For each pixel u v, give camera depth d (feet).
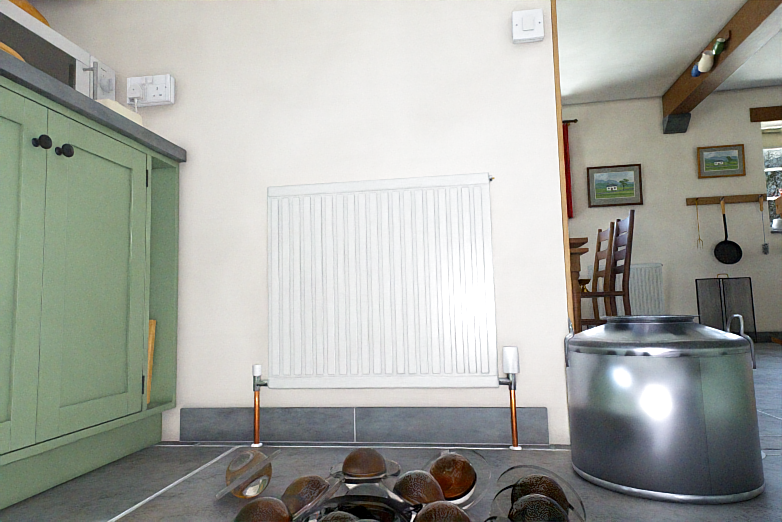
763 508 3.245
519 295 4.952
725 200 16.519
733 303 16.273
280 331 5.064
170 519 3.288
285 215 5.146
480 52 5.222
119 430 4.740
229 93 5.596
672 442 3.351
